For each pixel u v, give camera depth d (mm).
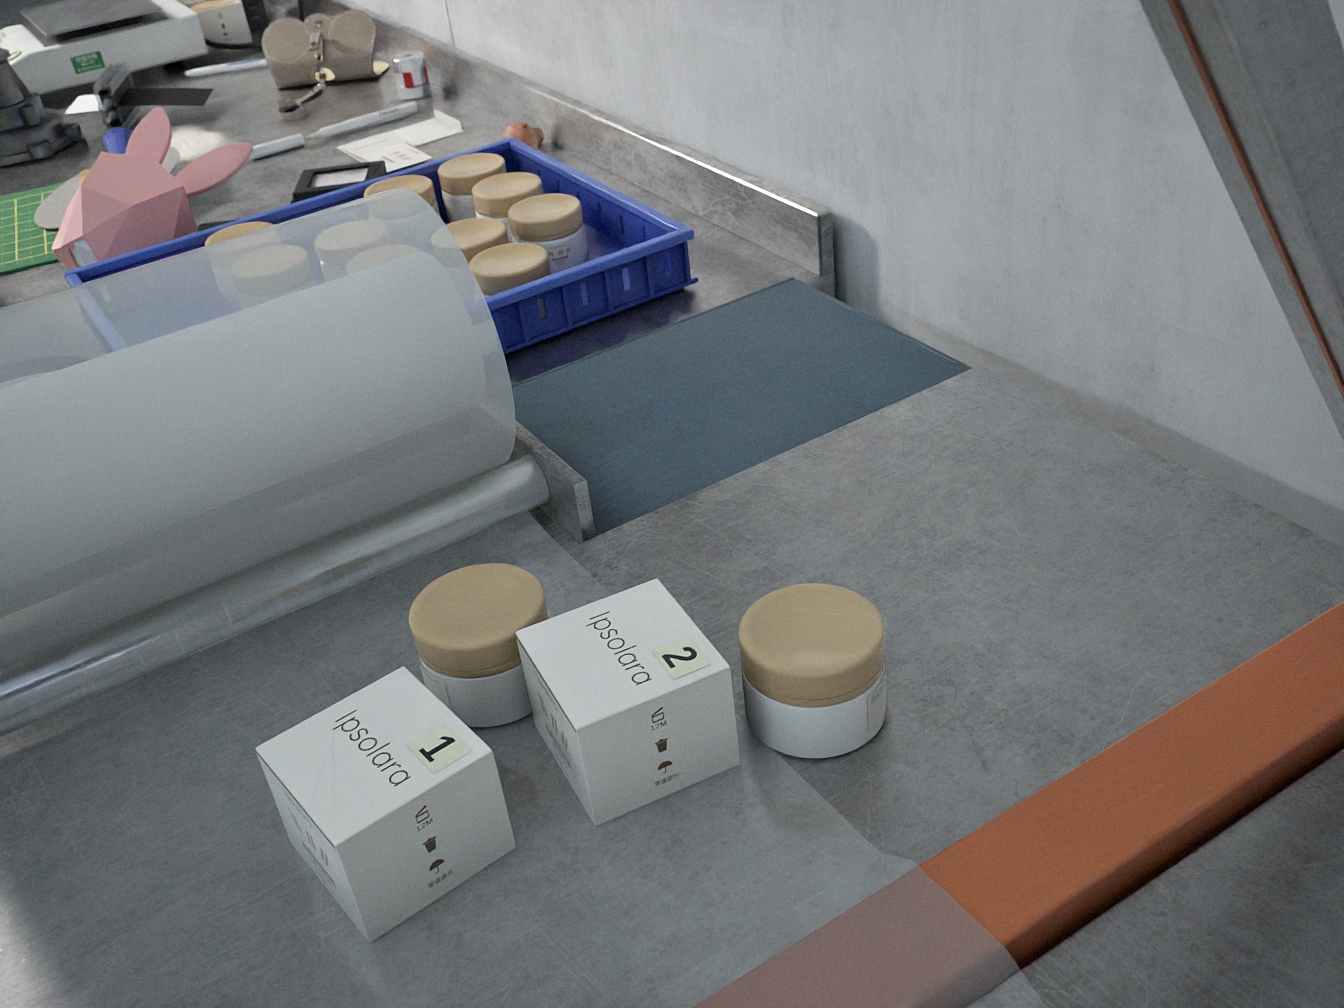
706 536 668
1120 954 447
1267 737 503
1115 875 464
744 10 1012
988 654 574
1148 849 469
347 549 652
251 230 1079
